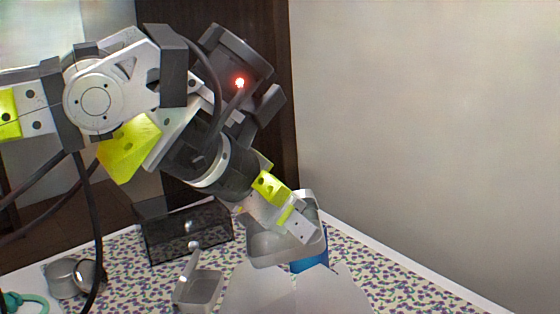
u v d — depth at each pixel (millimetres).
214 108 407
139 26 1692
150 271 868
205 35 427
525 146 819
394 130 1013
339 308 692
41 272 833
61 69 339
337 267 687
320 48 1103
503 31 791
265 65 437
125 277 846
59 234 2148
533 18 751
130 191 2466
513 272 902
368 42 998
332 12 1047
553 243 828
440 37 877
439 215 990
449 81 889
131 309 771
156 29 415
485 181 892
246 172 486
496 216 896
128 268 871
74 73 340
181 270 879
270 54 1159
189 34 1425
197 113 1516
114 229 2227
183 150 400
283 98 518
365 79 1031
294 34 1153
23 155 2299
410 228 1057
